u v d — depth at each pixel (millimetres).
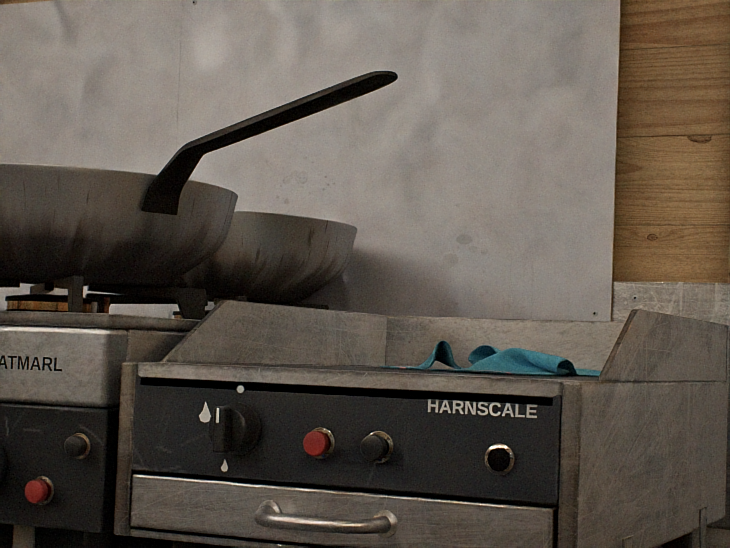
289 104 1179
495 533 1065
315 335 1531
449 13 1894
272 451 1150
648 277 1811
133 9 2106
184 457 1184
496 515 1066
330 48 1965
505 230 1843
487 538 1068
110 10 2123
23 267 1333
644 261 1814
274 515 1096
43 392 1243
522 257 1831
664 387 1281
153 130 2078
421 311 1885
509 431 1068
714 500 1484
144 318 1269
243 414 1144
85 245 1315
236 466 1163
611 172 1789
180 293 1491
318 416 1135
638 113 1829
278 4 2004
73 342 1233
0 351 1265
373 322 1664
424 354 1678
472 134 1870
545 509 1051
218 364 1253
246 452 1154
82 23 2142
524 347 1627
